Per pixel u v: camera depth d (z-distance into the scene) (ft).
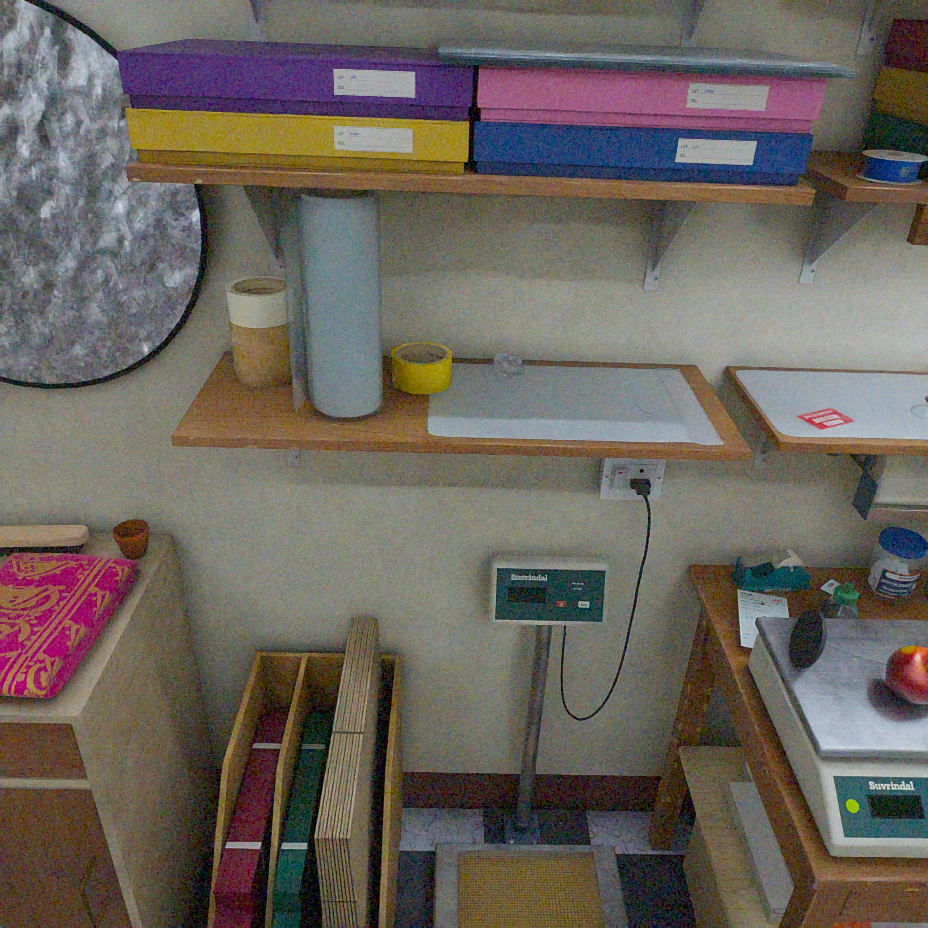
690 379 4.335
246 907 4.410
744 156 3.066
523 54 2.844
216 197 4.038
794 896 3.705
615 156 3.071
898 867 3.340
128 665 4.379
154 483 4.880
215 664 5.629
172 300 4.156
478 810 6.420
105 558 4.668
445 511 5.000
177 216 3.945
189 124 3.006
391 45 3.704
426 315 4.359
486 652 5.594
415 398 4.014
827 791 3.370
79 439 4.723
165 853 5.062
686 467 4.854
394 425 3.757
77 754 3.962
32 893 4.676
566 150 3.062
